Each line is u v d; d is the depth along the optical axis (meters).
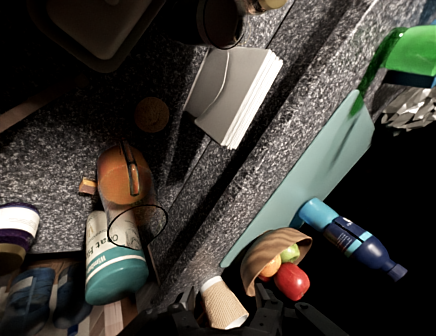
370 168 1.431
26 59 0.275
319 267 3.954
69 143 0.356
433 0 0.338
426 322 4.407
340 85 0.340
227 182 0.438
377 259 0.402
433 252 4.580
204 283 0.519
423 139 5.086
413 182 5.062
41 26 0.255
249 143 0.419
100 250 0.367
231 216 0.398
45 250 0.452
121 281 0.356
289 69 0.389
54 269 1.538
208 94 0.360
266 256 0.418
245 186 0.364
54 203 0.403
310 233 1.658
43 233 0.427
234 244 0.478
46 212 0.405
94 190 0.403
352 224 0.455
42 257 1.499
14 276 1.401
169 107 0.413
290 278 0.435
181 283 0.451
